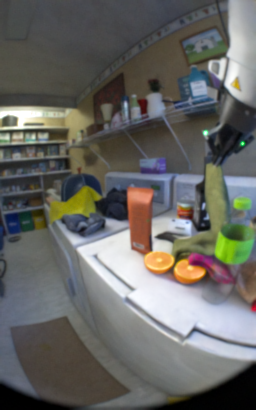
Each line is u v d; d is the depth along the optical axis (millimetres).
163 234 457
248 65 82
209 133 209
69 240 501
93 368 285
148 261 296
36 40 849
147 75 1072
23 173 2349
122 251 398
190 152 884
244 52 76
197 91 548
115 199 712
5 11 348
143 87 1136
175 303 184
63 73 1562
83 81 1855
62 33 851
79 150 2423
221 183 254
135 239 368
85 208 706
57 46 1023
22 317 632
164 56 883
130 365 258
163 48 864
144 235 346
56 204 813
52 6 496
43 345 414
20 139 2295
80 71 1581
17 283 1042
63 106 2275
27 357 249
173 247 367
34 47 939
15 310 681
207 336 89
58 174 3026
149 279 268
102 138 1598
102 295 328
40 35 799
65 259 597
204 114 754
